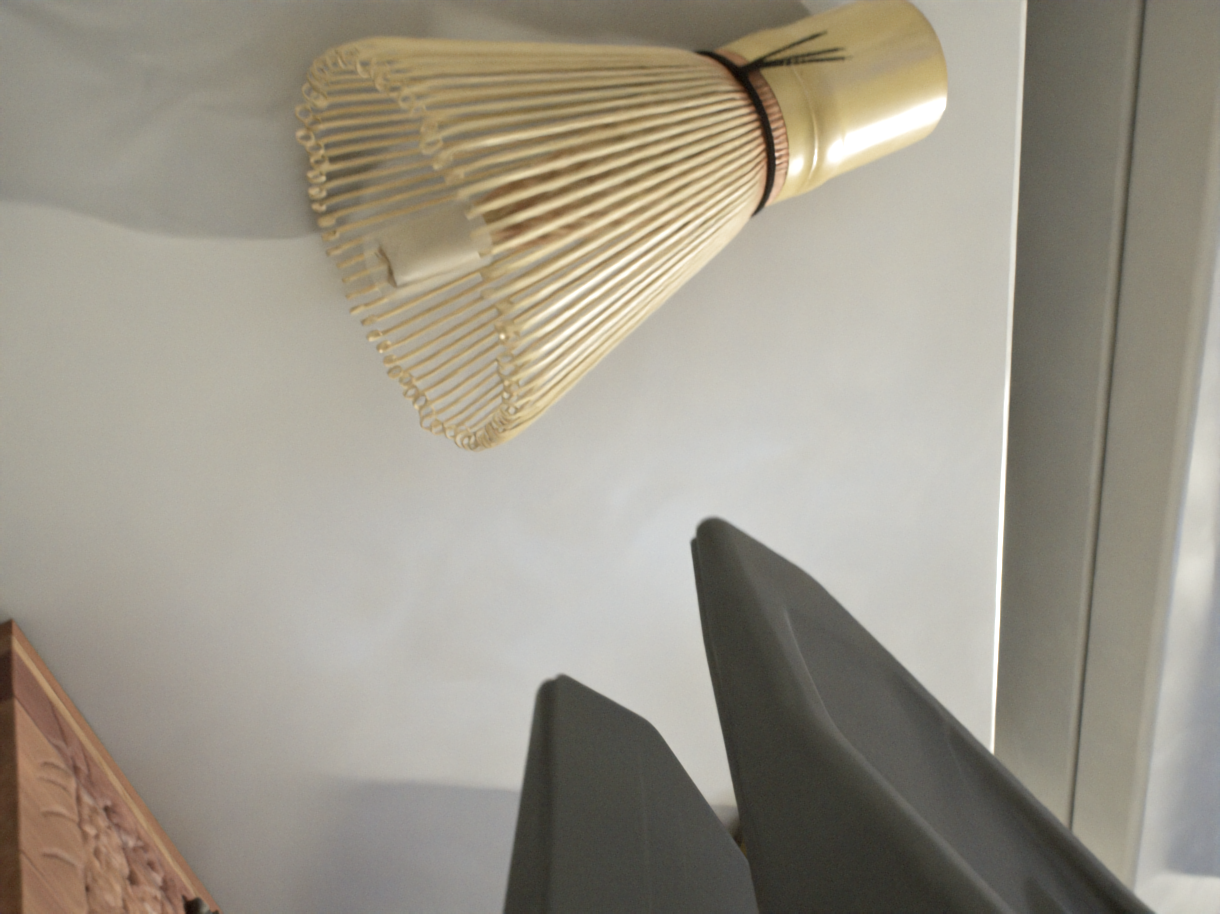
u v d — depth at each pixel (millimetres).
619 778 110
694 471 281
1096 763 424
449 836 298
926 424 302
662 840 108
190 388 228
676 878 106
